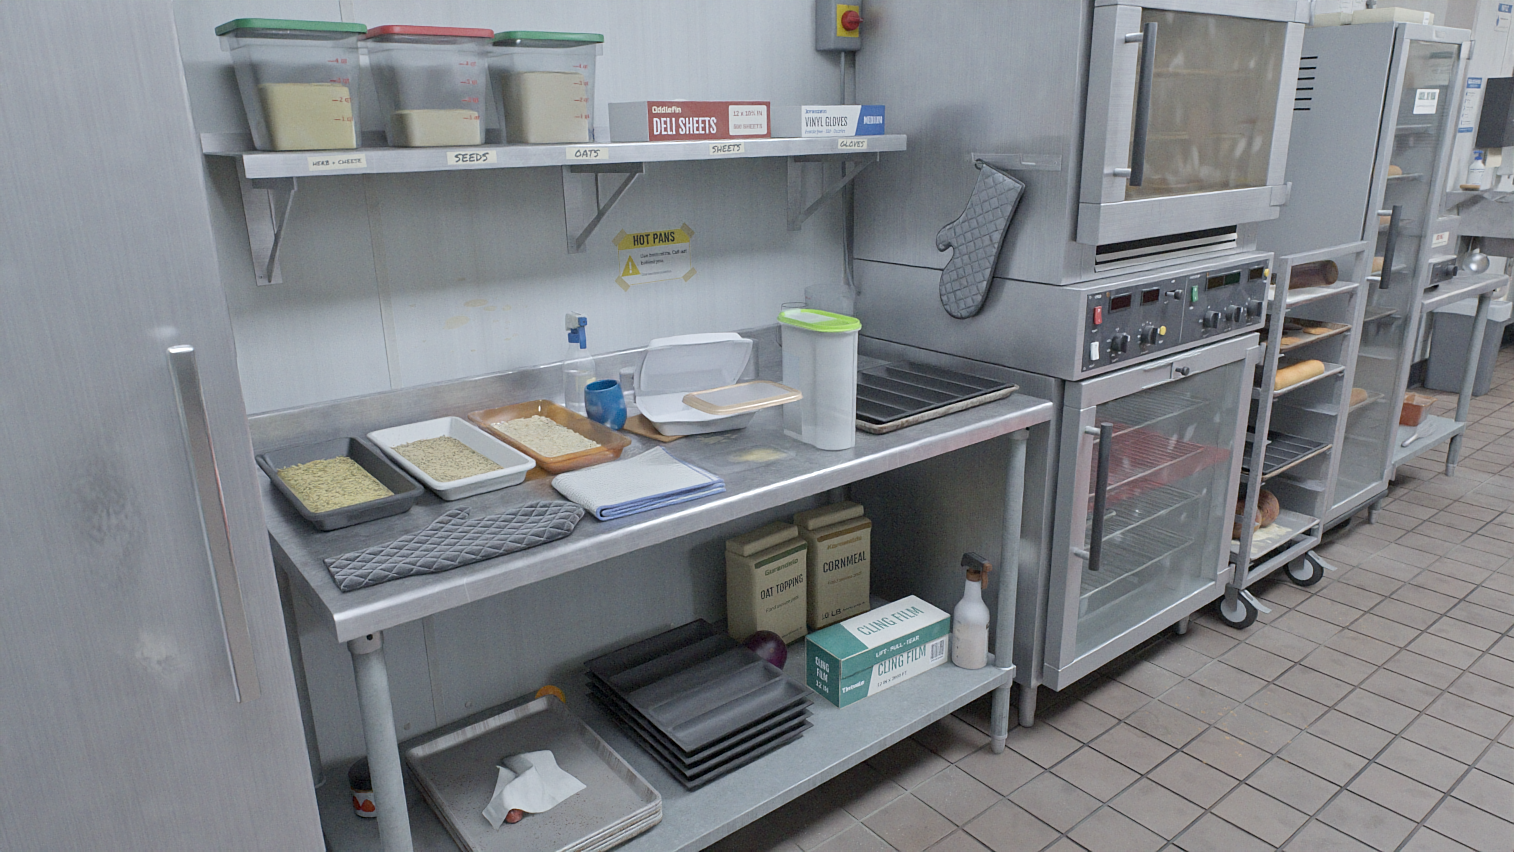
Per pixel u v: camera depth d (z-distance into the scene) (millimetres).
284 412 1783
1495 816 2146
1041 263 2115
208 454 984
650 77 2138
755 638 2243
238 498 1065
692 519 1562
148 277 968
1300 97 3020
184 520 1036
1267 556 3422
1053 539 2274
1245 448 3007
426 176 1887
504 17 1912
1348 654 2794
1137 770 2312
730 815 1834
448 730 2109
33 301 915
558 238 2087
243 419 1051
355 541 1456
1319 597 3124
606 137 2099
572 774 1892
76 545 980
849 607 2529
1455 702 2556
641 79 2125
